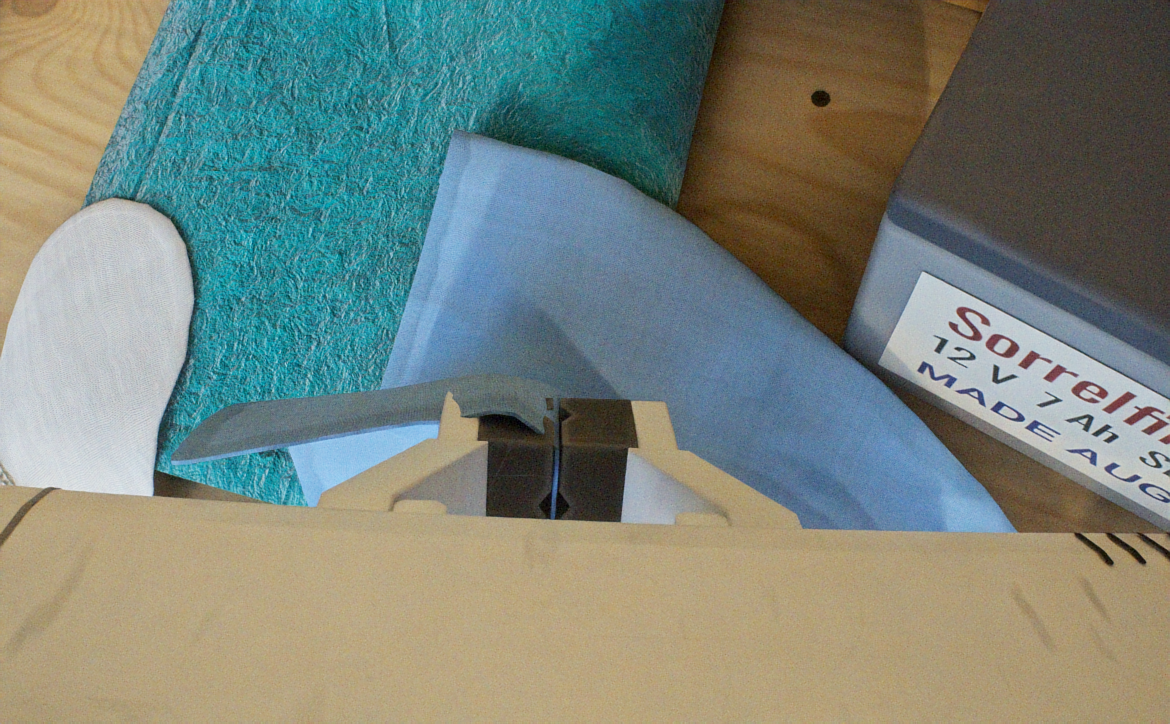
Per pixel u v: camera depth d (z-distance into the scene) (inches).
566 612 3.12
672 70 9.99
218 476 9.78
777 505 4.43
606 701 2.77
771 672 2.92
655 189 9.78
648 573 3.34
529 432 5.05
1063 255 6.06
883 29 10.77
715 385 9.43
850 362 9.22
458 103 10.33
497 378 5.56
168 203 10.74
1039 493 9.21
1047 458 8.96
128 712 2.55
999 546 3.63
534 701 2.75
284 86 10.93
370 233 10.20
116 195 10.91
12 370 10.60
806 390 9.25
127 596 2.99
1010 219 6.17
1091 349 6.59
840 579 3.37
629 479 4.98
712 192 10.51
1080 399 7.37
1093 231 6.07
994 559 3.53
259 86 10.98
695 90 10.20
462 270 9.27
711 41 10.43
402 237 10.07
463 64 10.41
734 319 9.31
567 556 3.40
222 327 10.22
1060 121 6.30
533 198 9.24
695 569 3.38
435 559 3.33
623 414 5.31
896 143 10.38
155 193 10.81
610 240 9.20
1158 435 7.10
